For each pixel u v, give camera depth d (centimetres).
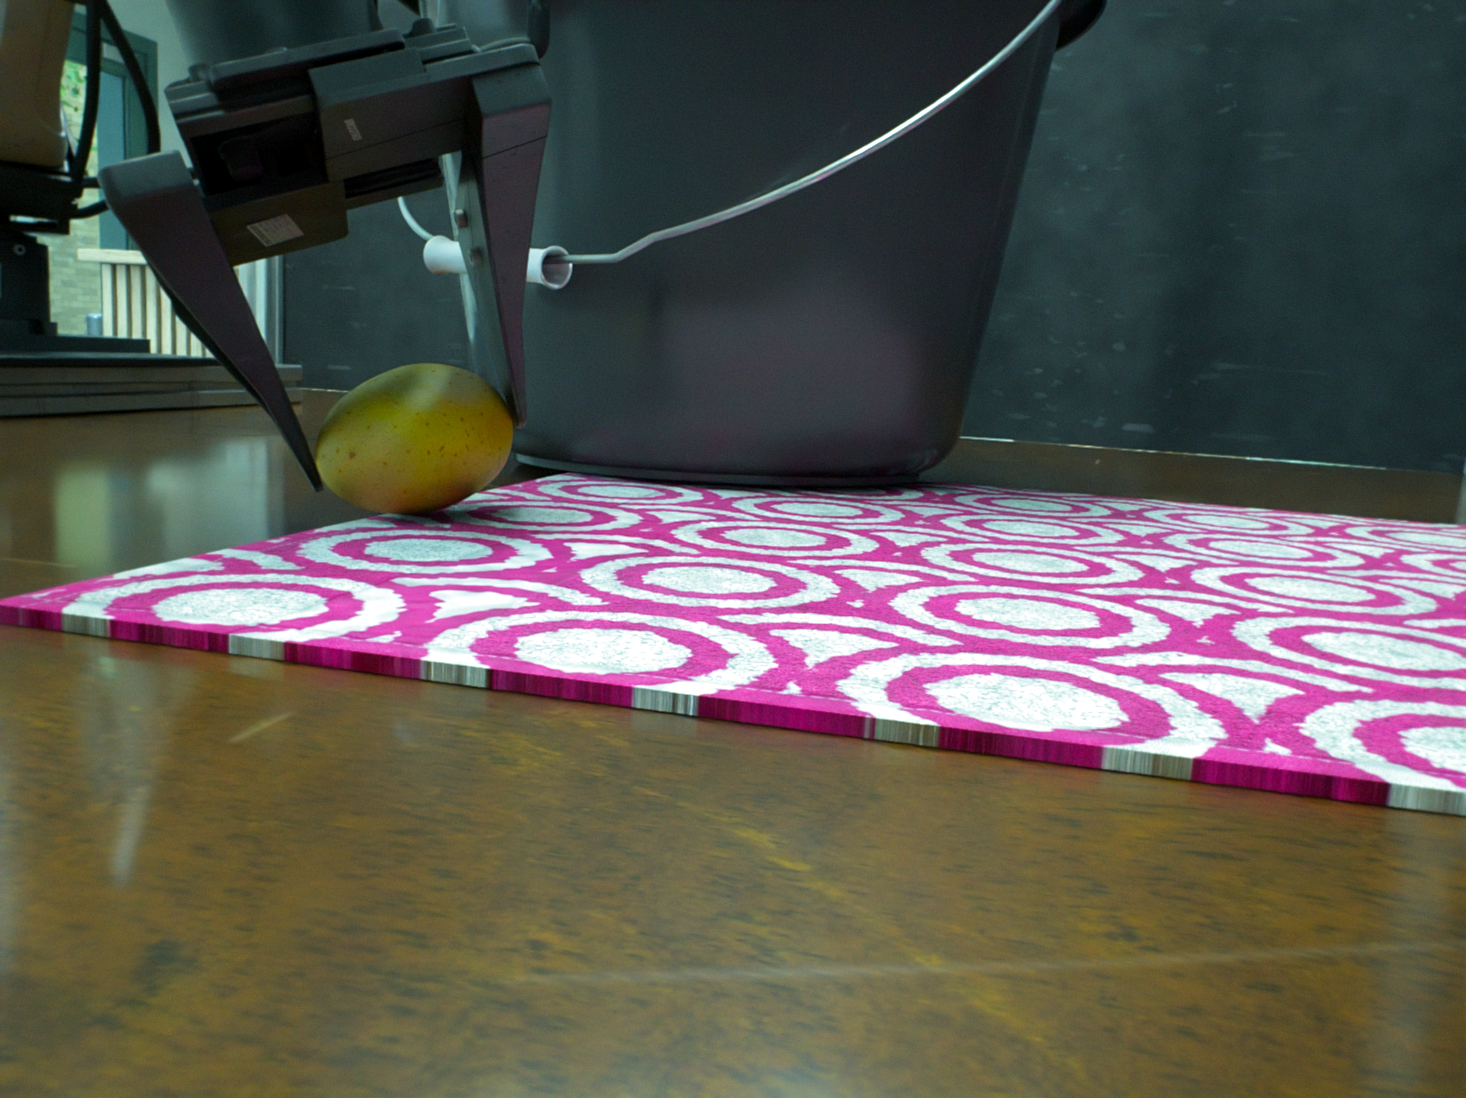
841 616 28.3
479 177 35.3
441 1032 11.2
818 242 48.6
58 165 73.1
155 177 30.0
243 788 16.7
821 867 15.3
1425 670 26.4
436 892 14.0
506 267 37.3
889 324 51.0
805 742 20.2
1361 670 26.0
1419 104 94.0
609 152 47.9
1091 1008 12.3
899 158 48.8
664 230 47.1
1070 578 35.3
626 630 25.6
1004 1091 10.8
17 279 75.7
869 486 57.1
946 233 51.4
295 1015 11.3
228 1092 10.1
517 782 17.6
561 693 21.8
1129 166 99.6
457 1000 11.8
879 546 39.1
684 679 22.1
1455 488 82.0
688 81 46.4
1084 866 15.8
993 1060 11.3
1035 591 32.9
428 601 27.2
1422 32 93.3
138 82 67.4
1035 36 52.4
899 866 15.5
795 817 16.9
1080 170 100.9
